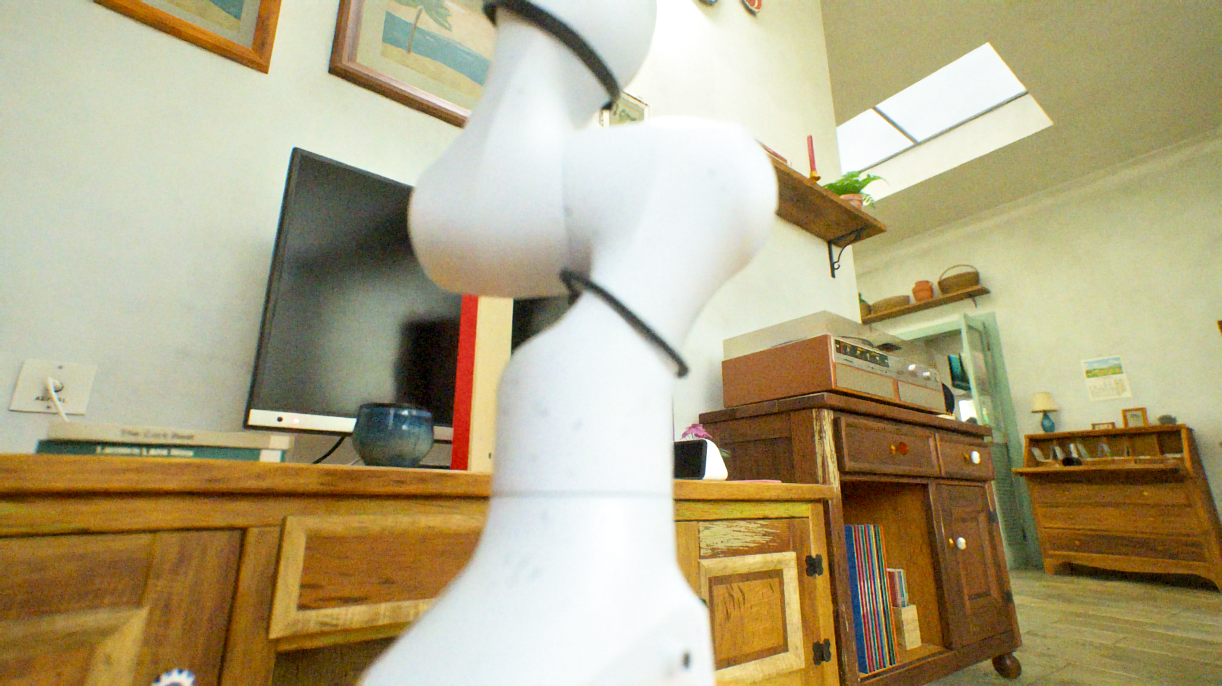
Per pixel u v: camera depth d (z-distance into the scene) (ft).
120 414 2.727
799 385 4.462
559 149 1.141
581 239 1.124
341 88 3.769
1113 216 14.808
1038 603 9.553
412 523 2.042
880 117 14.421
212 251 3.106
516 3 1.142
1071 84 11.783
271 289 2.538
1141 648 6.780
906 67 11.267
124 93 3.019
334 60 3.703
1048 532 13.599
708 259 1.093
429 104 4.077
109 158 2.917
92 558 1.578
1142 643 7.026
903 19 10.158
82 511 1.584
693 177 1.062
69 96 2.879
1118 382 14.155
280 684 2.800
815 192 6.316
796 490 3.512
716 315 5.721
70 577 1.546
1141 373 13.883
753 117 7.008
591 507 0.938
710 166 1.064
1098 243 14.950
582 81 1.228
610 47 1.183
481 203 1.146
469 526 2.173
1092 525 13.001
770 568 3.340
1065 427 14.851
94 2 3.031
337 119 3.707
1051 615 8.551
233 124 3.310
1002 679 5.399
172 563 1.674
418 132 4.062
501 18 1.204
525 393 1.022
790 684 3.225
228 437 1.840
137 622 1.589
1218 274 13.197
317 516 1.865
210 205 3.148
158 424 2.805
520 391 1.031
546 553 0.901
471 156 1.162
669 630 0.902
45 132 2.792
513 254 1.168
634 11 1.171
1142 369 13.881
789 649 3.309
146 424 2.777
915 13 10.038
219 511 1.769
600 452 0.967
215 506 1.766
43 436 2.558
